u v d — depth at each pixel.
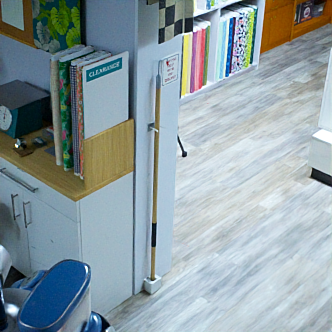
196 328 3.528
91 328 1.742
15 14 3.423
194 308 3.654
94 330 1.737
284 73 6.373
